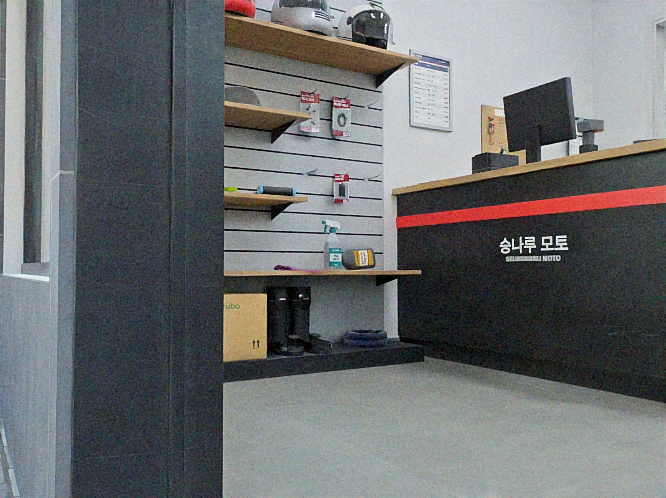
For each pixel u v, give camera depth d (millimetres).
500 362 2748
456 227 2989
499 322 2739
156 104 840
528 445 1597
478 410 1987
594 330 2327
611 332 2266
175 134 842
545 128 2700
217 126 886
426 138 3535
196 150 868
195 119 869
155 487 826
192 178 864
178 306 838
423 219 3195
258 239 2935
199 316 864
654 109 3963
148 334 826
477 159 3026
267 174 2969
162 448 832
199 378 862
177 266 838
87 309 786
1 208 2296
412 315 3273
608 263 2280
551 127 2673
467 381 2494
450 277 3021
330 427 1776
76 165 785
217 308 879
